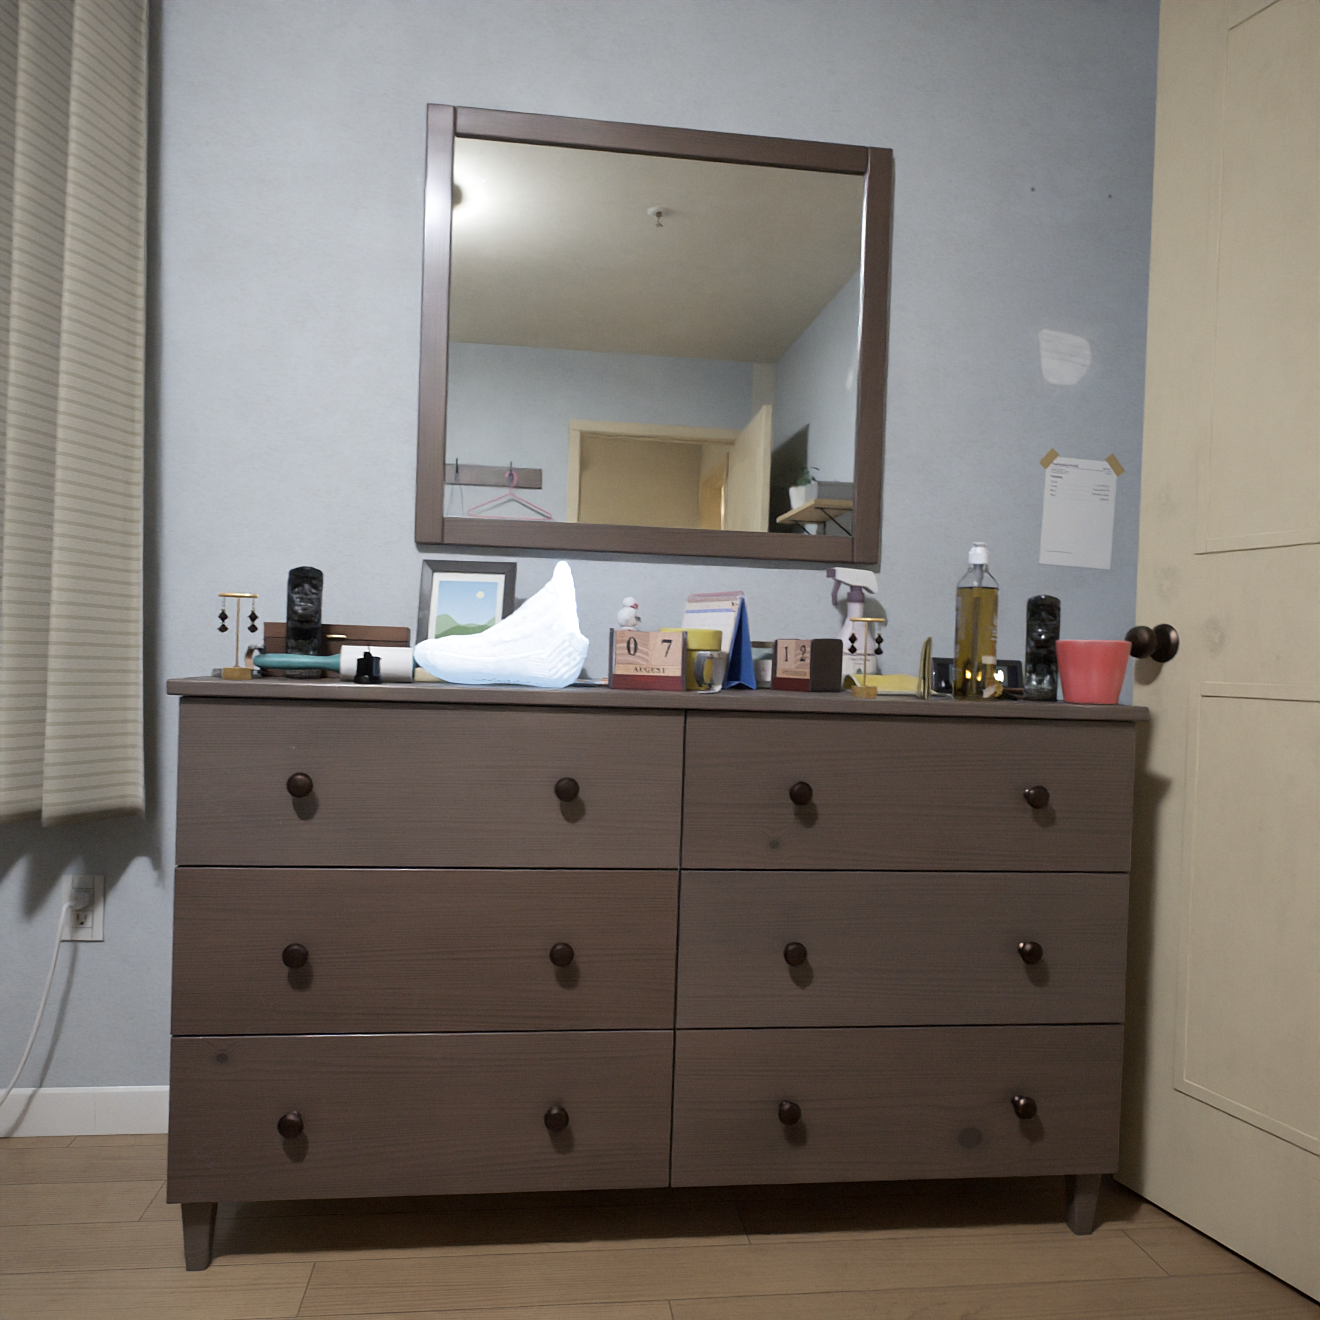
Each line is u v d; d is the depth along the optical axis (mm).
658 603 1989
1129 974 1787
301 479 1901
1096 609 2102
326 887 1457
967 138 2048
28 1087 1863
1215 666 1647
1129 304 2098
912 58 2030
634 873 1511
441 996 1480
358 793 1460
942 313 2049
